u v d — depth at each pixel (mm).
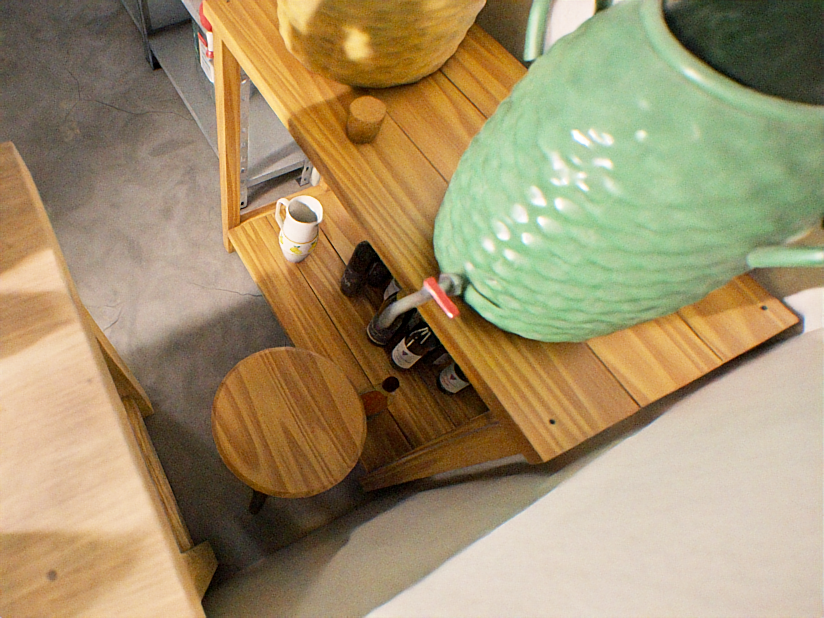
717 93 284
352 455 793
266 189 1566
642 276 368
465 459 639
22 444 361
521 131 377
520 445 499
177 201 1546
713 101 289
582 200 350
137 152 1634
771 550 180
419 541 486
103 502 344
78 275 1431
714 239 323
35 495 346
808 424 281
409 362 1090
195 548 776
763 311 542
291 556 887
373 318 1134
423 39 594
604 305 406
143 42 1768
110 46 1863
